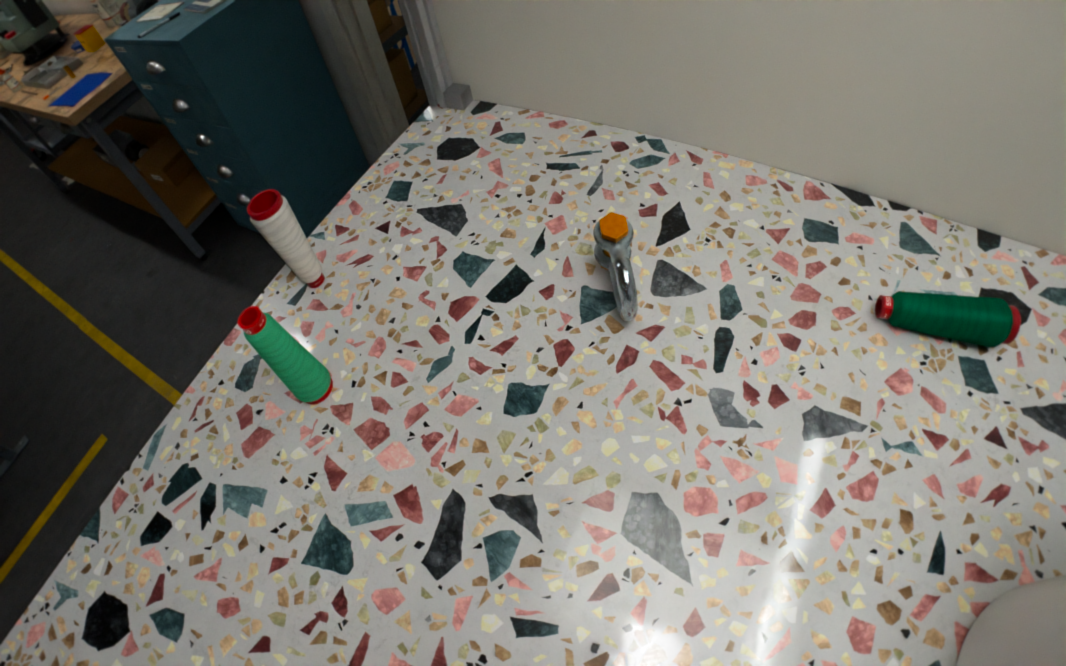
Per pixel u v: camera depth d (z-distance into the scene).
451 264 0.741
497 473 0.567
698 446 0.549
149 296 2.126
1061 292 0.569
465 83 0.941
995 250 0.622
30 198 2.885
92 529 0.585
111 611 0.522
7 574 1.471
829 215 0.697
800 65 0.615
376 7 1.963
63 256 2.435
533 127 0.891
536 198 0.790
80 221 2.592
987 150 0.560
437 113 0.959
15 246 2.597
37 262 2.456
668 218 0.733
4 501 1.638
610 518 0.522
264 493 0.587
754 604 0.451
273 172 1.713
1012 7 0.436
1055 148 0.511
